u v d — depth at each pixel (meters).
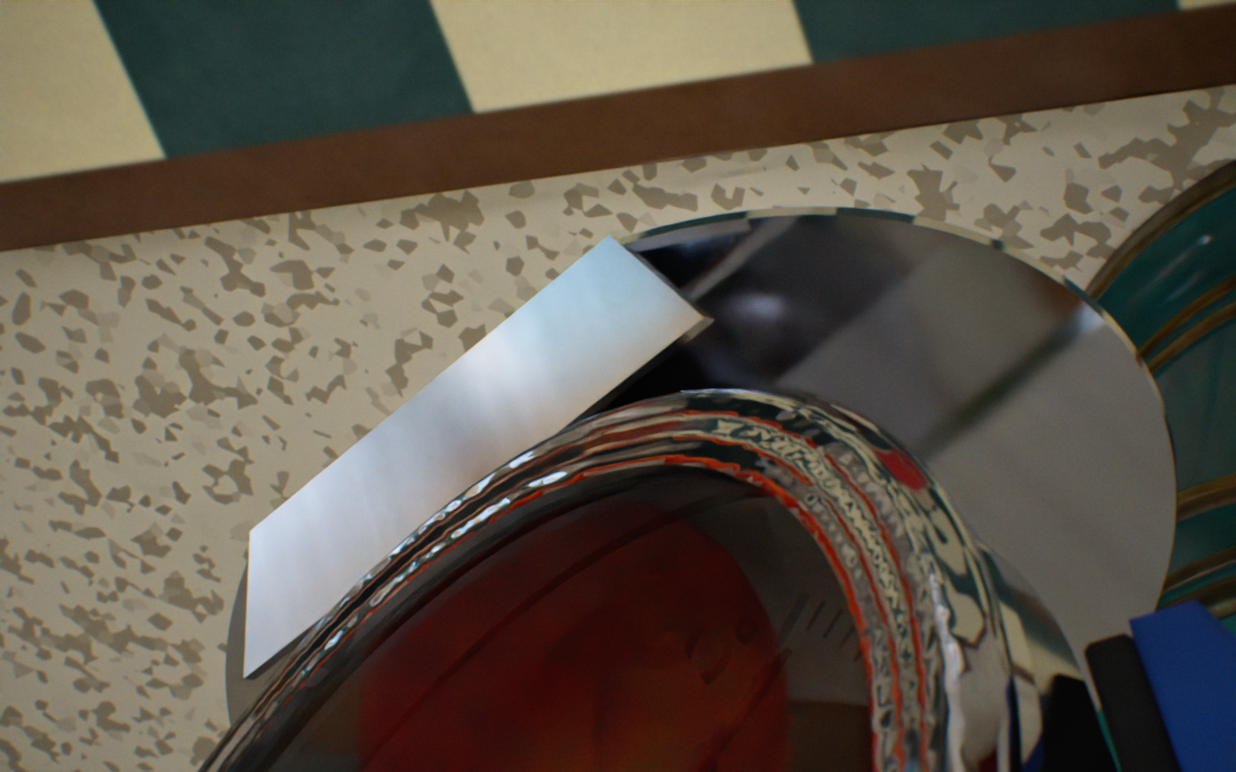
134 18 0.348
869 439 0.125
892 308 0.148
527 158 0.346
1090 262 0.341
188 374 0.387
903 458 0.123
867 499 0.122
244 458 0.394
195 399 0.390
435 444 0.156
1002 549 0.154
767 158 0.344
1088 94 0.322
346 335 0.376
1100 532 0.152
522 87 0.340
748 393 0.134
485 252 0.363
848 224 0.146
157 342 0.385
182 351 0.385
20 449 0.403
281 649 0.162
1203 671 0.113
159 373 0.389
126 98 0.356
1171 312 0.331
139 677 0.424
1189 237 0.329
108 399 0.394
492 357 0.154
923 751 0.110
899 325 0.148
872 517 0.121
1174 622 0.119
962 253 0.145
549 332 0.152
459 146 0.347
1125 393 0.147
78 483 0.404
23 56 0.356
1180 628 0.118
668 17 0.330
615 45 0.334
